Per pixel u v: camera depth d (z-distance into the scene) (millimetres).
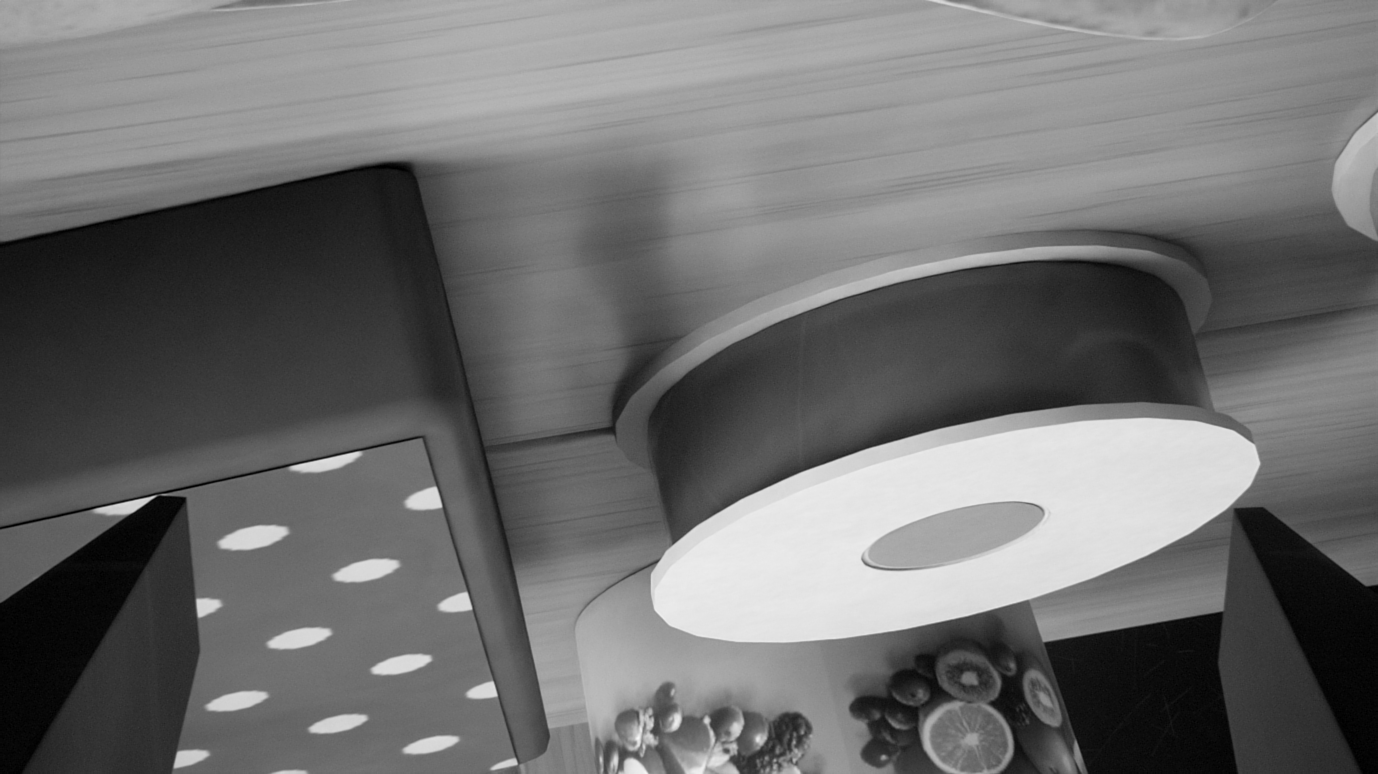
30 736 180
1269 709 195
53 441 392
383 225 399
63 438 392
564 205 423
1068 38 411
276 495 403
